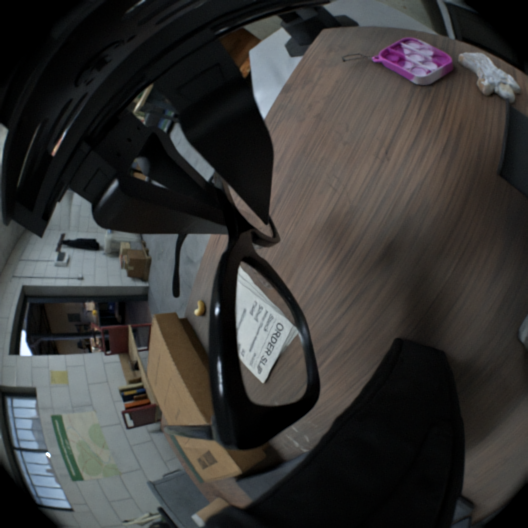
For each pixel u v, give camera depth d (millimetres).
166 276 2346
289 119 197
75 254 2408
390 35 93
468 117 75
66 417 802
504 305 73
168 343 266
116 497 511
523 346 55
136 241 3125
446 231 106
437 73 75
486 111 60
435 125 99
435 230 111
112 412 1172
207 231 93
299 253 189
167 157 74
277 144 209
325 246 171
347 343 155
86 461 618
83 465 565
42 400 718
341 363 157
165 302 2373
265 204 88
